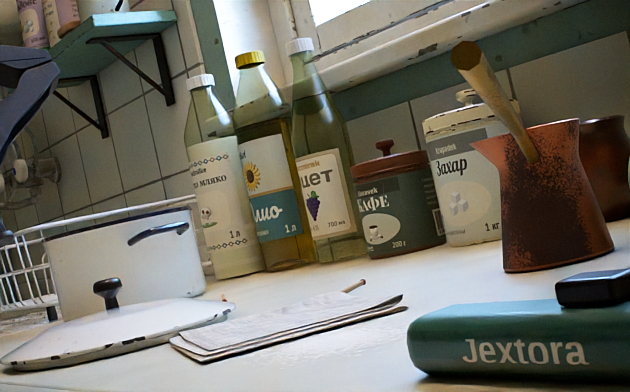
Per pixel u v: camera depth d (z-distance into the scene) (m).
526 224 0.509
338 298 0.559
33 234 2.014
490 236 0.799
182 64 1.376
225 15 1.303
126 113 1.549
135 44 1.449
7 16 1.675
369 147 1.080
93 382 0.462
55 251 0.937
